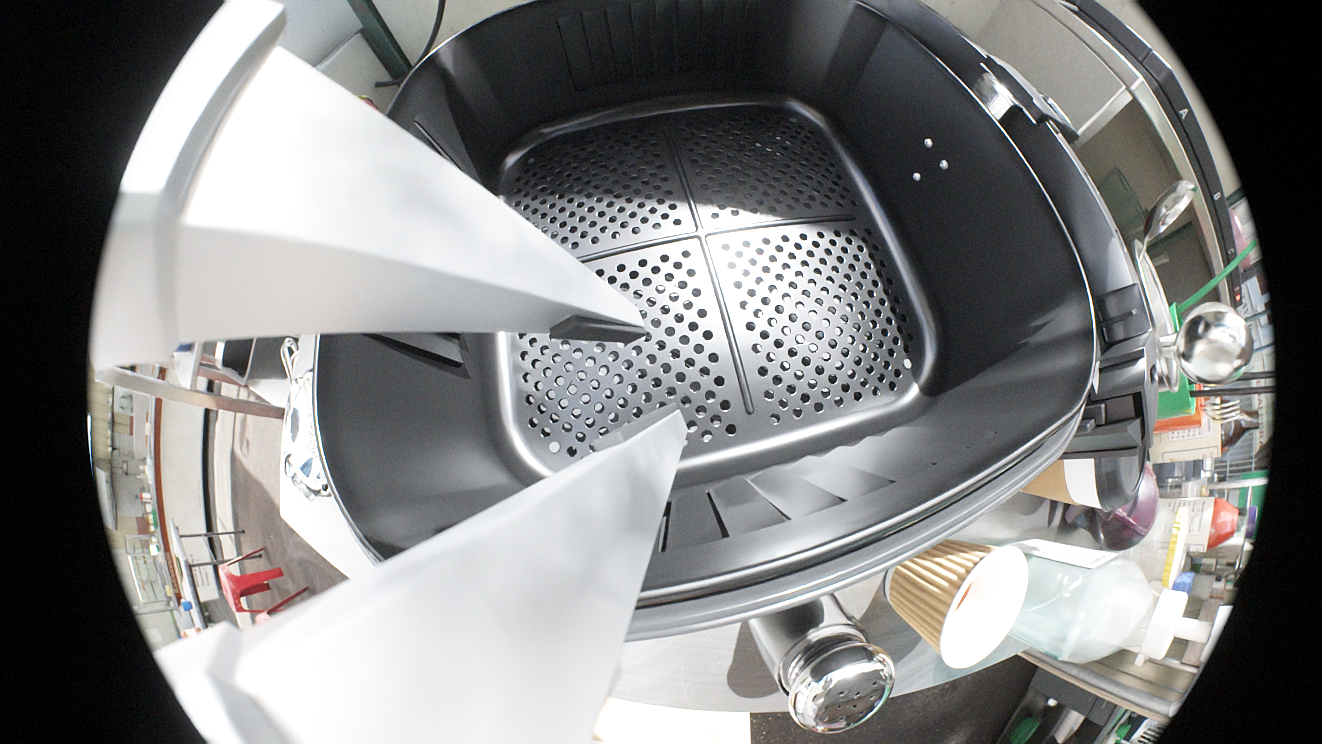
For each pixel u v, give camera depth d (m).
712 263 0.162
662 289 0.177
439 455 0.097
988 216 0.097
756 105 0.186
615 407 0.152
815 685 0.074
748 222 0.168
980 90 0.069
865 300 0.160
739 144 0.196
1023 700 0.601
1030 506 0.153
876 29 0.096
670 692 0.140
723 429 0.150
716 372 0.154
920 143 0.118
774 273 0.162
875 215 0.169
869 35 0.103
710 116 0.202
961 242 0.119
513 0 0.156
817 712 0.068
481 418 0.135
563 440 0.149
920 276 0.155
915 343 0.156
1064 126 0.053
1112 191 0.134
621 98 0.171
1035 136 0.061
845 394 0.152
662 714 0.239
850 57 0.126
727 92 0.179
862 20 0.098
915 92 0.103
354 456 0.060
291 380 0.129
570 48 0.124
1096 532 0.115
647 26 0.121
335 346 0.061
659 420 0.067
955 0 0.085
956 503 0.060
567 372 0.154
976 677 0.781
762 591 0.056
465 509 0.087
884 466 0.078
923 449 0.079
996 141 0.075
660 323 0.174
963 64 0.074
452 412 0.114
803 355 0.155
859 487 0.069
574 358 0.155
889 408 0.150
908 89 0.105
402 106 0.079
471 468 0.110
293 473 0.126
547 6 0.093
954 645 0.098
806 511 0.066
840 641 0.090
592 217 0.169
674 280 0.162
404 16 0.127
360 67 0.145
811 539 0.051
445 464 0.097
